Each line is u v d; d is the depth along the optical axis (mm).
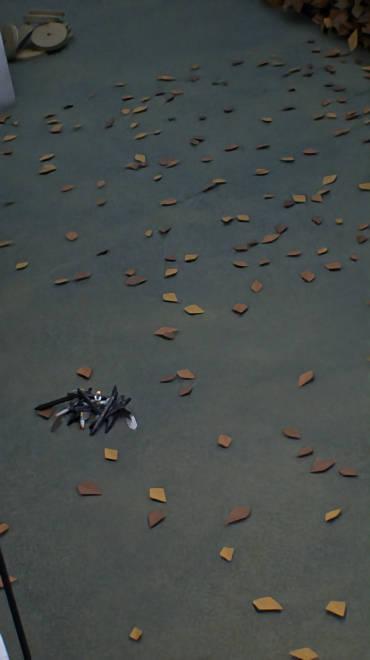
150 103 5188
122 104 5231
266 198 4221
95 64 5744
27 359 3557
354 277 3663
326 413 3100
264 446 3023
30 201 4515
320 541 2698
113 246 4092
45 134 5073
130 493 2948
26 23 6034
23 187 4637
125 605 2623
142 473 3008
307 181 4286
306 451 2967
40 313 3779
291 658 2421
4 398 3398
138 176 4554
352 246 3830
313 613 2516
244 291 3695
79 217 4329
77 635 2569
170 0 6447
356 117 4706
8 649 2566
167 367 3401
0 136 5135
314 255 3819
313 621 2497
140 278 3848
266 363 3340
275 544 2712
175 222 4173
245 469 2957
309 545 2692
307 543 2699
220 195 4300
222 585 2628
